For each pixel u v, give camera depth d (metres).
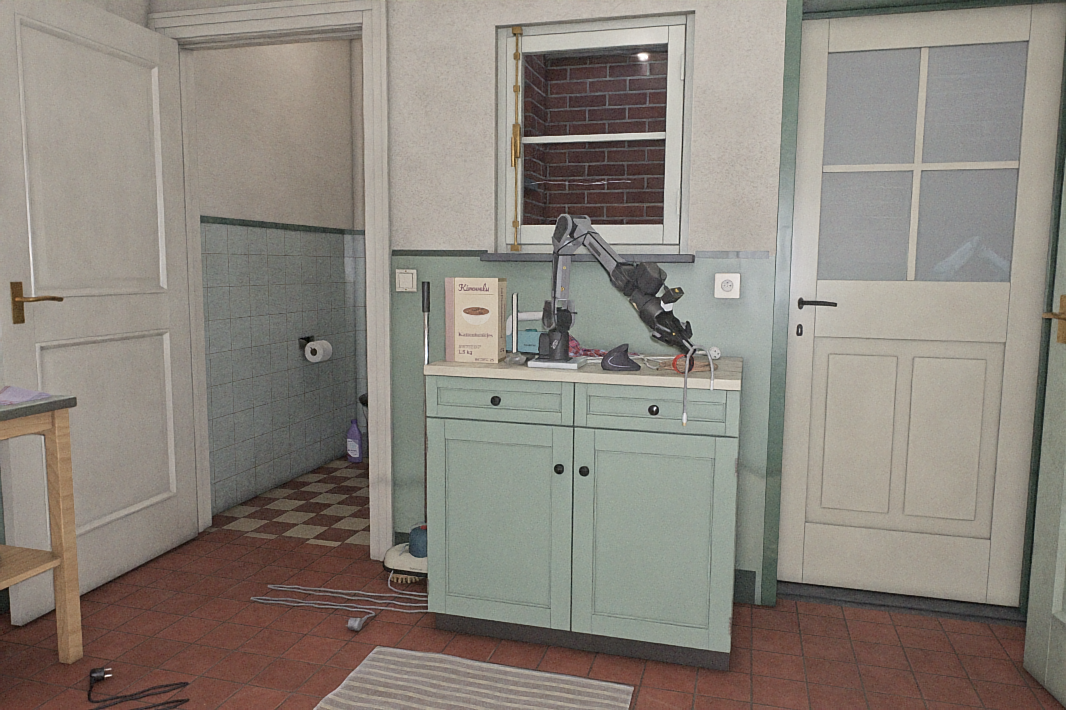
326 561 2.998
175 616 2.520
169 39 2.975
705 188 2.553
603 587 2.236
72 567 2.206
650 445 2.147
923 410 2.641
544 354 2.295
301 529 3.356
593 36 2.628
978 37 2.479
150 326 2.929
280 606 2.601
